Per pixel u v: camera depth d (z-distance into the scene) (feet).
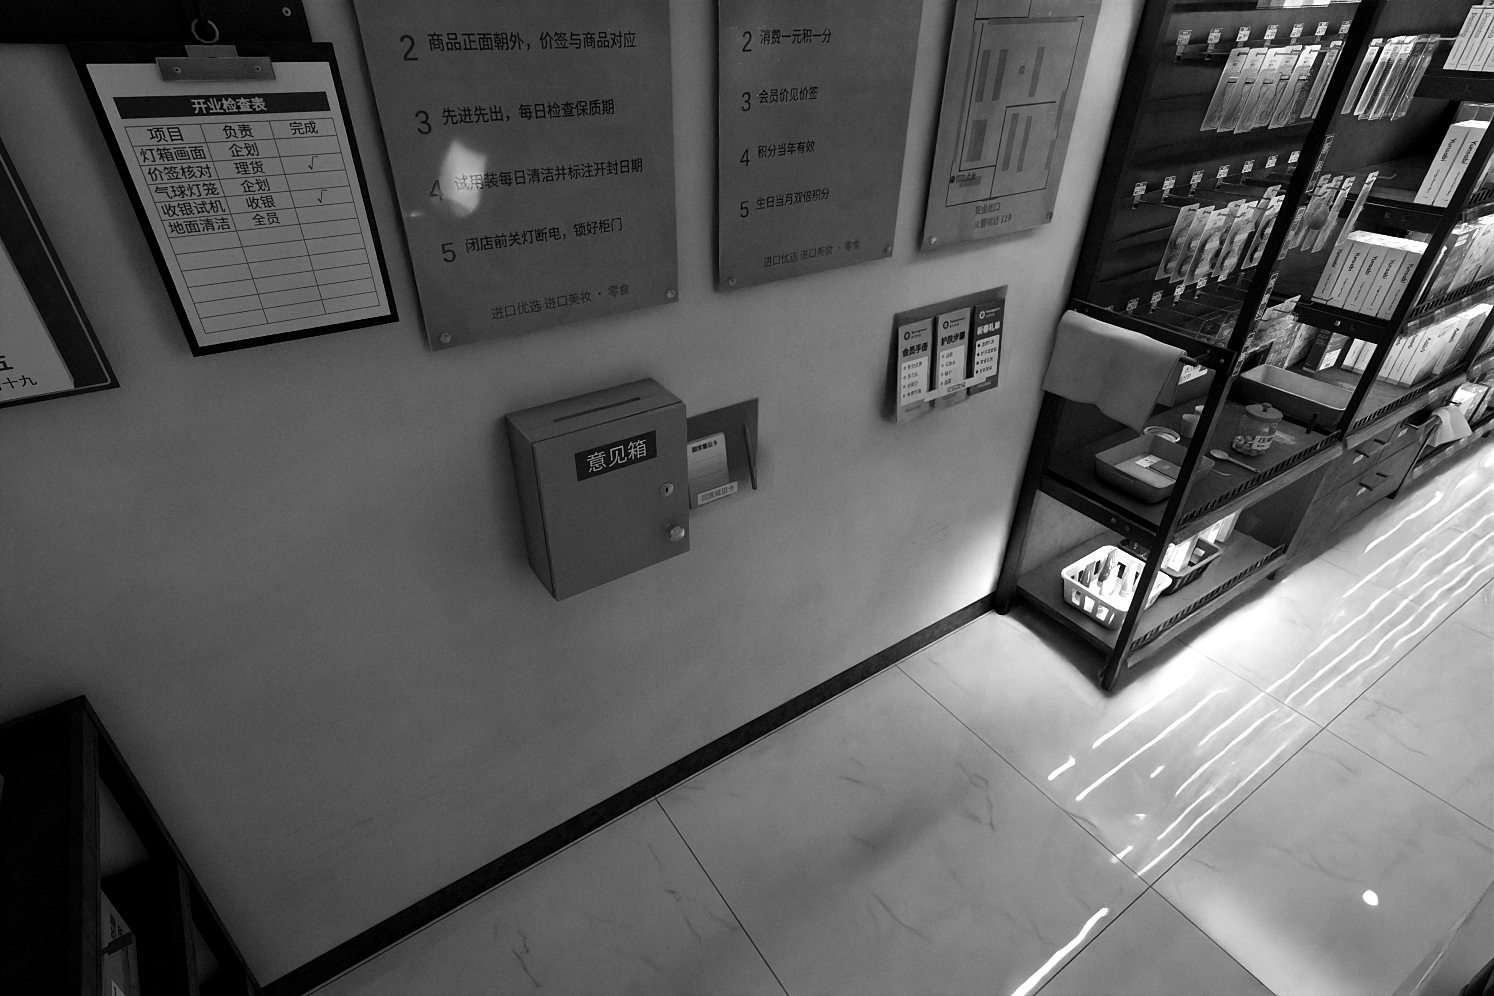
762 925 5.533
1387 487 9.859
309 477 3.664
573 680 5.253
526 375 4.047
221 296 3.035
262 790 4.286
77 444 3.114
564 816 5.847
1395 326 7.271
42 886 2.897
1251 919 5.672
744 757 6.700
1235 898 5.794
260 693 4.020
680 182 4.050
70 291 2.816
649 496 4.372
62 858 2.984
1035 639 7.981
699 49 3.796
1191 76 5.987
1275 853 6.100
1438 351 8.871
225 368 3.274
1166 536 6.432
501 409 4.054
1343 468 8.406
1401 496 10.377
